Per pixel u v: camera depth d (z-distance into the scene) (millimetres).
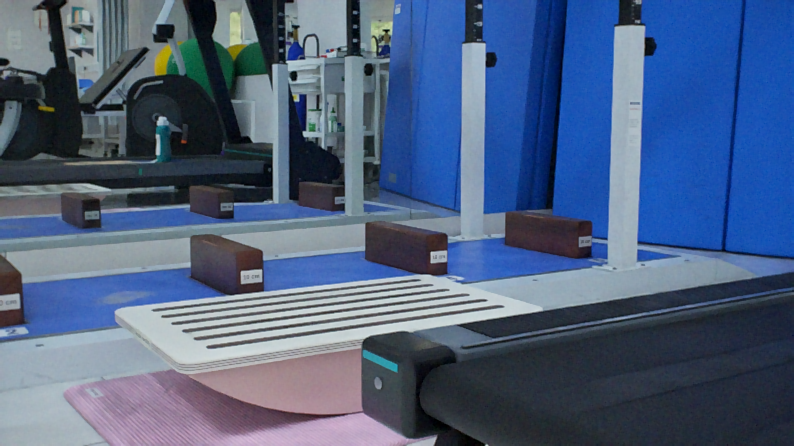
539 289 2004
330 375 1257
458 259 2319
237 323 1304
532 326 1020
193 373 1116
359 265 2228
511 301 1463
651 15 2978
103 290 1914
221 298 1487
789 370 892
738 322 1097
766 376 872
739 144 2786
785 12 2693
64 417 1294
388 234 2218
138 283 1993
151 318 1342
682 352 959
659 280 2215
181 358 1123
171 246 2567
